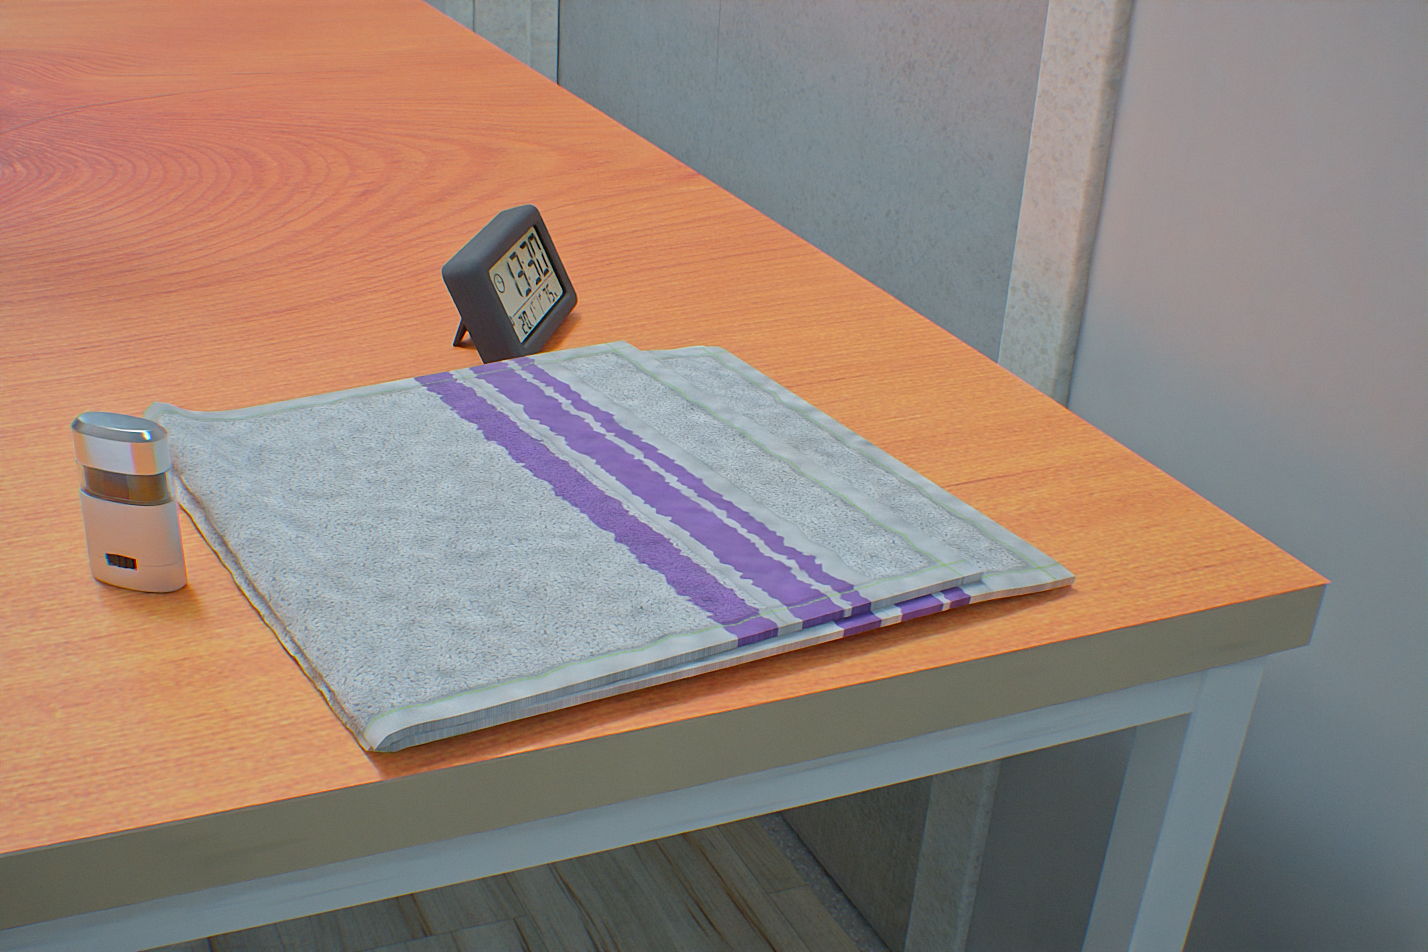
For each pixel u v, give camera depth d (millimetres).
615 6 1610
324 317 872
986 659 614
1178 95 791
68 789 520
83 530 665
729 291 929
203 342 837
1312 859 796
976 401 812
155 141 1144
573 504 670
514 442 717
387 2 1575
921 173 1176
